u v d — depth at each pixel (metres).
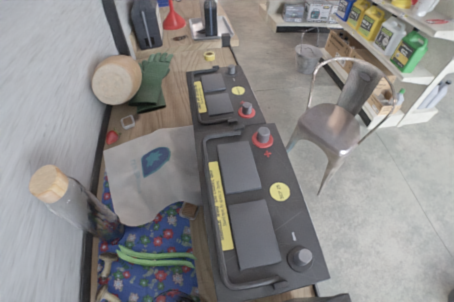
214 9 0.966
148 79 0.697
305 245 0.239
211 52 0.803
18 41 0.290
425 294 1.108
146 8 0.878
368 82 1.212
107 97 0.525
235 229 0.246
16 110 0.278
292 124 1.914
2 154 0.247
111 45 0.719
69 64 0.437
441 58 1.368
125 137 0.594
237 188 0.275
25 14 0.308
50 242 0.311
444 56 1.345
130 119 0.607
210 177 0.283
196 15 1.305
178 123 0.621
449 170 1.638
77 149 0.453
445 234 1.317
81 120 0.484
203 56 0.826
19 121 0.282
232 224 0.249
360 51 1.930
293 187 0.281
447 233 1.321
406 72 1.424
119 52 0.808
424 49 1.262
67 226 0.368
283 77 2.310
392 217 1.413
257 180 0.281
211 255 0.234
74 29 0.461
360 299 1.121
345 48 2.046
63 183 0.264
